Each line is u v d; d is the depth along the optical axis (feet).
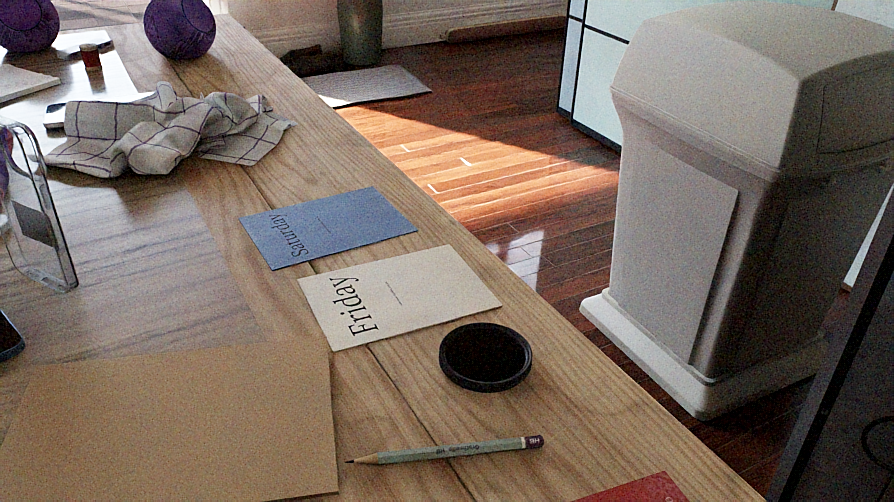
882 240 2.281
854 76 3.885
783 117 3.800
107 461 1.443
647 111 4.643
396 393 1.653
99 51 3.742
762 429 4.895
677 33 4.409
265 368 1.687
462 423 1.578
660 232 4.976
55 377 1.646
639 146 4.920
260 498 1.376
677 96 4.420
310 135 2.889
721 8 4.620
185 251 2.133
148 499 1.368
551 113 9.747
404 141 8.846
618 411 1.620
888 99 4.067
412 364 1.739
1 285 1.966
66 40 3.895
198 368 1.682
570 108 9.426
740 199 4.242
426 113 9.645
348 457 1.490
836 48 3.952
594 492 1.428
